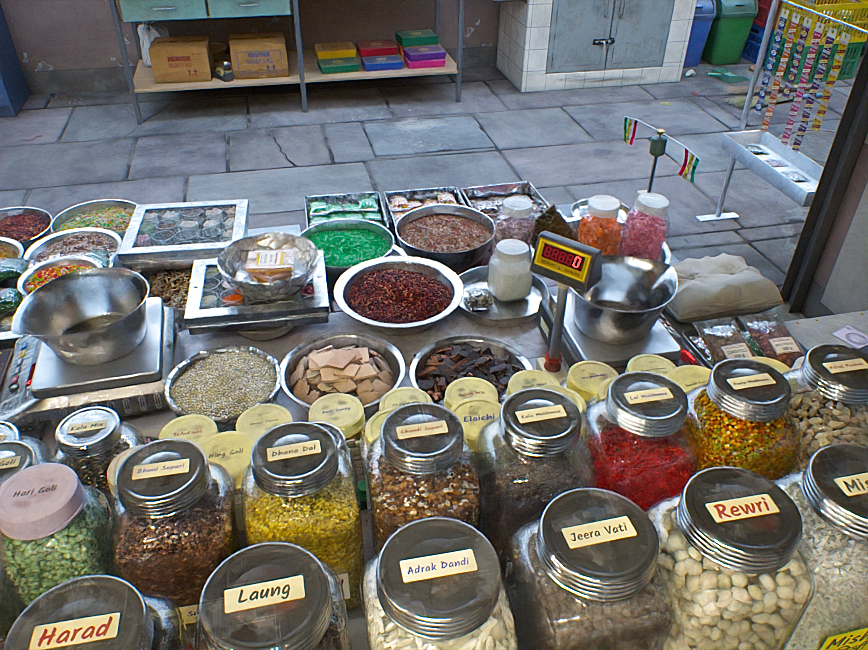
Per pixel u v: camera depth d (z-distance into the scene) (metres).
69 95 5.207
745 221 3.762
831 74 2.912
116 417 1.062
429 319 1.598
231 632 0.462
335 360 1.404
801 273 3.068
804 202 2.999
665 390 0.789
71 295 1.466
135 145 4.504
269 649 0.452
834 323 1.681
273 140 4.578
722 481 0.566
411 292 1.680
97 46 5.119
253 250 1.679
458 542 0.518
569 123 4.853
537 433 0.736
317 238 1.946
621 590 0.498
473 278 1.837
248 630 0.463
